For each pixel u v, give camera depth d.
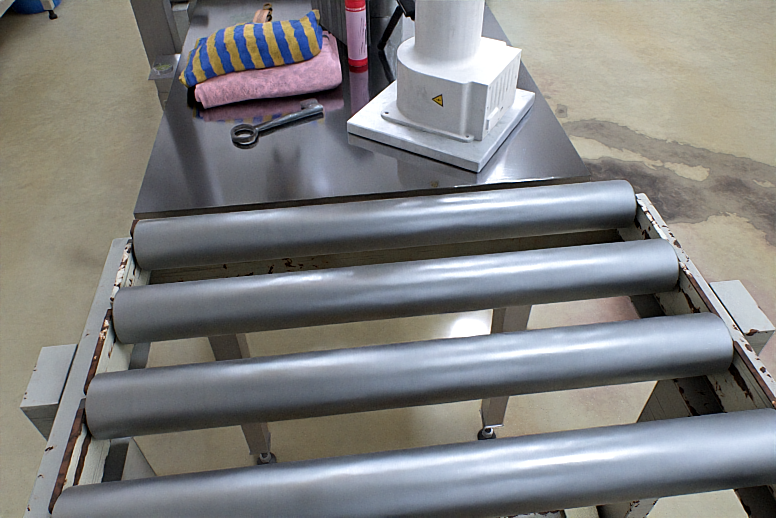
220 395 0.435
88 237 1.680
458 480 0.382
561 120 2.077
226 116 0.813
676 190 1.783
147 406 0.431
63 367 0.498
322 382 0.440
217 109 0.827
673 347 0.458
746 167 1.859
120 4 2.919
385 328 1.423
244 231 0.565
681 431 0.402
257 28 0.878
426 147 0.723
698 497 1.116
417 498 0.378
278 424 1.244
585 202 0.587
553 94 2.208
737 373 0.466
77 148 2.008
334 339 1.402
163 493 0.378
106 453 0.469
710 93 2.191
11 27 2.744
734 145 1.947
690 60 2.381
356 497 0.377
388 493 0.378
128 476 0.602
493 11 2.771
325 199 0.683
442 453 0.395
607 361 0.454
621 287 0.527
